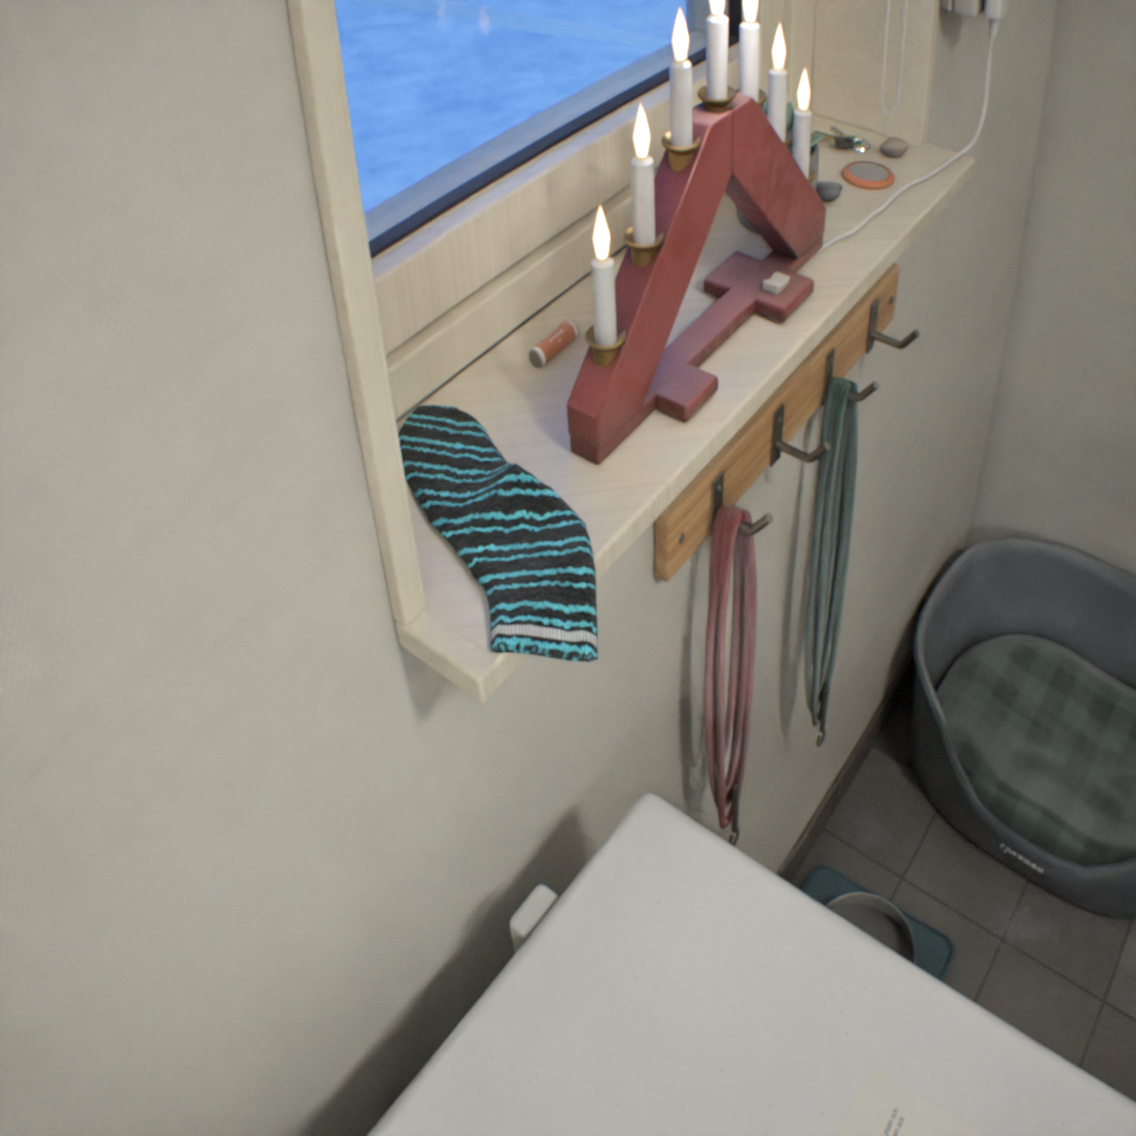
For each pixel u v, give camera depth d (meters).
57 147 0.344
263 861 0.579
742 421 0.742
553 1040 0.644
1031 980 1.514
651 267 0.667
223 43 0.386
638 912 0.705
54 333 0.370
